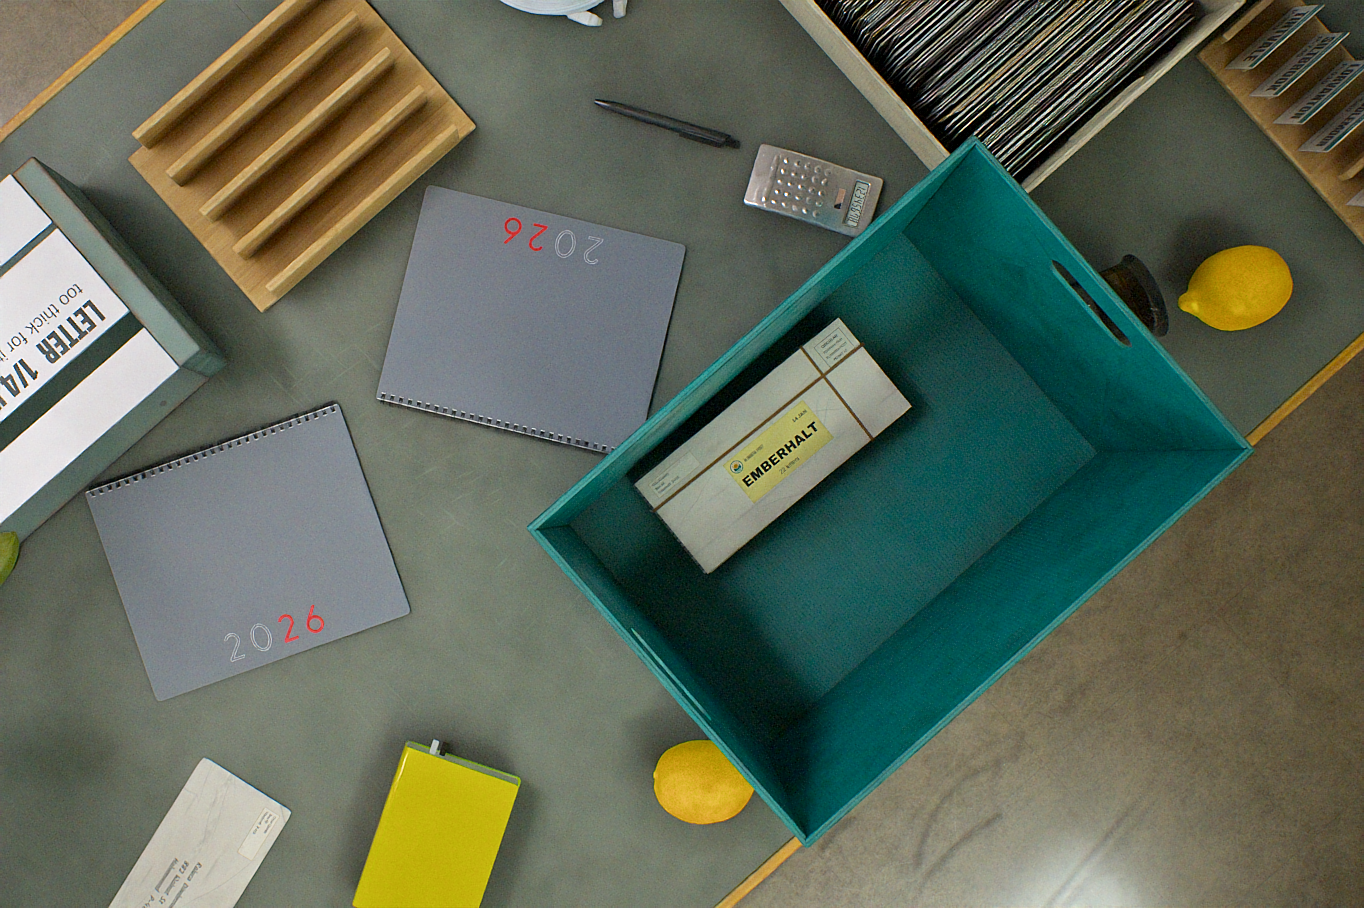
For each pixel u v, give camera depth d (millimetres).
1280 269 1835
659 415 1604
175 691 1881
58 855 1879
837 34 1786
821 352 1849
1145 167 1903
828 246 1900
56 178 1749
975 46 1810
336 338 1897
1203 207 1901
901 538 1884
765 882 2672
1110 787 2677
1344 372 2697
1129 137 1904
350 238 1900
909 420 1888
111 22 2714
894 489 1886
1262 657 2683
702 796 1808
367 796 1881
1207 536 2689
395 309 1898
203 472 1887
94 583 1888
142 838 1880
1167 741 2679
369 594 1884
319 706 1884
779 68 1906
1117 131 1904
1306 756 2678
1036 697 2681
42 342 1716
